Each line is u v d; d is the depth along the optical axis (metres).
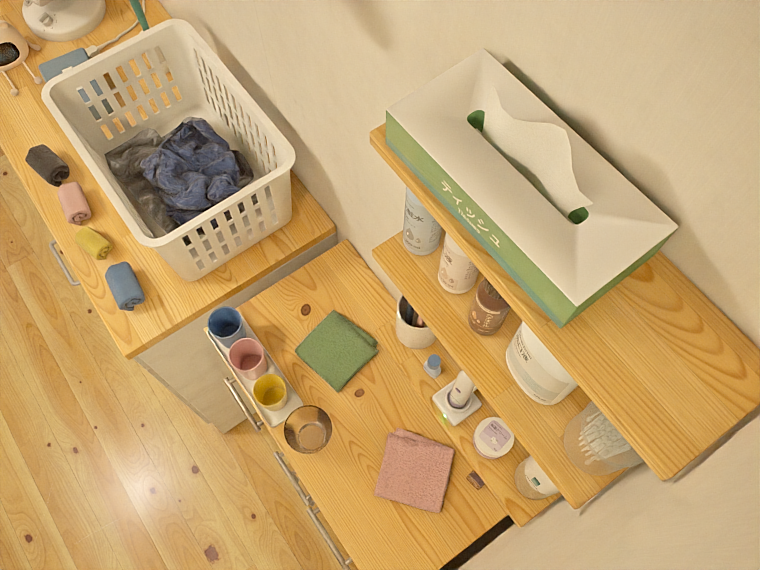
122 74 1.607
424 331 0.989
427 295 0.781
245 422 2.112
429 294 0.782
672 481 0.488
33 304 2.286
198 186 1.309
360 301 1.358
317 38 0.925
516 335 0.686
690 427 0.482
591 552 0.461
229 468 2.055
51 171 1.430
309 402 1.274
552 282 0.479
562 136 0.482
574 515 0.707
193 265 1.312
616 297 0.524
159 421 2.117
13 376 2.182
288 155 1.230
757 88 0.386
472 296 0.780
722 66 0.397
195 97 1.543
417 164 0.554
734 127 0.414
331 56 0.918
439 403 1.015
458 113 0.539
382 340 1.076
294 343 1.323
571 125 0.551
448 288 0.772
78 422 2.118
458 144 0.527
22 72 1.612
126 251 1.411
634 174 0.518
